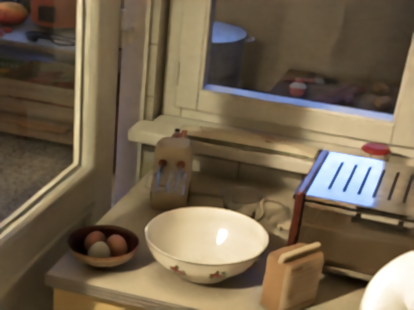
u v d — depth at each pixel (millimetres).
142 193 2036
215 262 1771
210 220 1815
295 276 1584
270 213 1991
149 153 2184
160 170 1841
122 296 1667
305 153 1982
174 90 2132
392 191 1709
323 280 1750
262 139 2007
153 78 2076
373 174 1775
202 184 2101
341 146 2072
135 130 2072
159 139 2061
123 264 1751
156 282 1700
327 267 1732
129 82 2087
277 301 1615
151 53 2046
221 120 2135
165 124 2117
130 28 1994
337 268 1727
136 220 1918
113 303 1715
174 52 2082
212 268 1617
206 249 1801
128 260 1708
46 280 1704
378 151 1926
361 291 1723
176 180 1820
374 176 1767
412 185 1741
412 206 1658
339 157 1840
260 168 2111
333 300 1687
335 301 1685
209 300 1657
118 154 2198
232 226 1805
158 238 1760
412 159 2032
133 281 1698
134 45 2035
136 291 1667
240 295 1680
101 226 1783
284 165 1997
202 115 2144
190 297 1662
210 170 2156
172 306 1643
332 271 1733
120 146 2184
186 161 1896
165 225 1781
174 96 2141
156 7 1985
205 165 2153
